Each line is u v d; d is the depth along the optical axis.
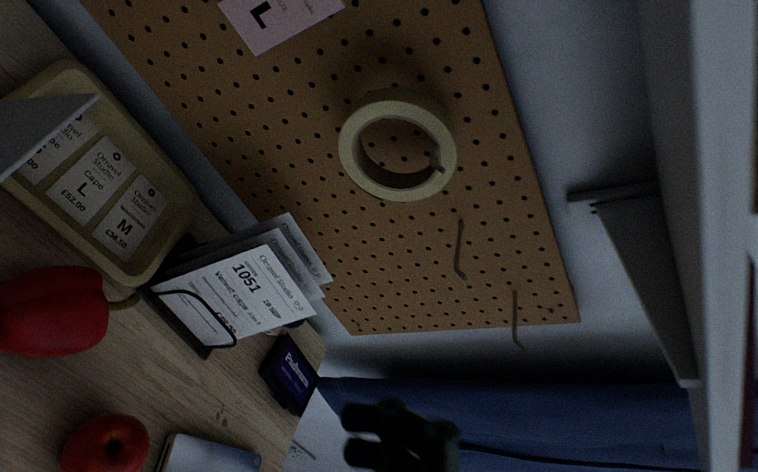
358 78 0.419
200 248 0.541
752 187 0.190
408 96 0.384
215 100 0.473
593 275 0.552
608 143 0.429
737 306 0.222
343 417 0.189
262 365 0.642
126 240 0.494
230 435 0.582
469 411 0.714
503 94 0.398
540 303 0.579
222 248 0.510
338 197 0.530
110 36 0.447
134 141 0.508
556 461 0.757
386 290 0.634
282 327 0.693
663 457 0.674
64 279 0.381
